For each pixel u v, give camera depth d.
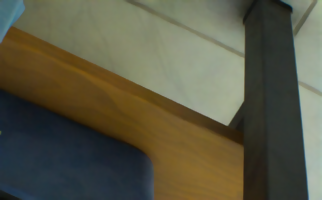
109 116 0.593
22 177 0.510
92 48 0.790
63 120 0.586
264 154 0.541
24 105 0.577
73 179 0.535
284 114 0.591
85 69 0.578
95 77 0.577
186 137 0.599
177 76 0.803
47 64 0.572
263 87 0.610
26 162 0.525
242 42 0.779
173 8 0.764
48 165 0.534
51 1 0.765
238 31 0.773
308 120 0.822
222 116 0.825
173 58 0.792
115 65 0.799
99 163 0.564
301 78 0.797
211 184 0.621
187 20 0.770
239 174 0.615
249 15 0.749
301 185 0.530
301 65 0.789
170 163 0.612
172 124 0.594
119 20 0.773
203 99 0.815
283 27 0.710
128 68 0.800
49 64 0.572
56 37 0.786
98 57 0.795
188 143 0.602
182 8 0.763
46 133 0.562
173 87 0.809
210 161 0.610
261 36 0.678
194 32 0.776
